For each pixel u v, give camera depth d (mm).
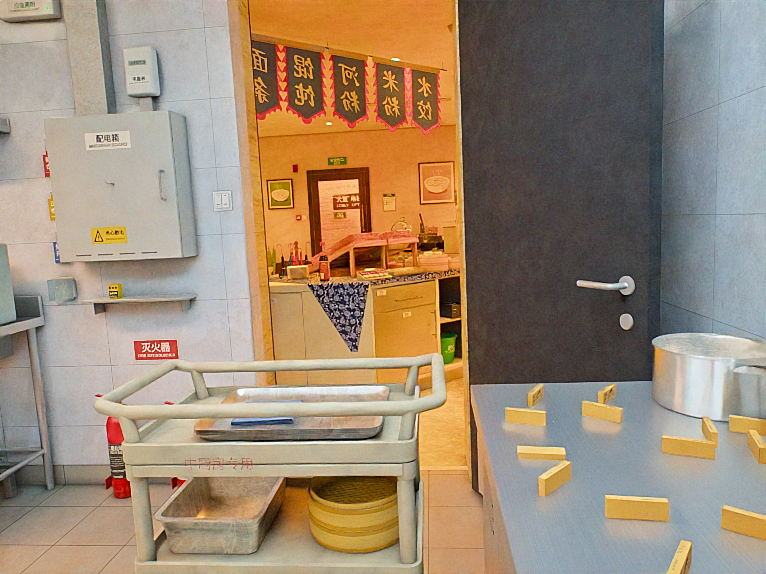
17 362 2703
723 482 759
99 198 2390
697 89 1635
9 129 2550
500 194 2066
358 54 4727
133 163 2357
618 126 1494
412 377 1537
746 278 1416
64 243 2429
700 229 1648
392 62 4948
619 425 976
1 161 2581
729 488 742
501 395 1169
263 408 1193
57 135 2371
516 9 1875
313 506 1340
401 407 1165
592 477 791
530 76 1835
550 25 1719
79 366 2677
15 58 2513
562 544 635
